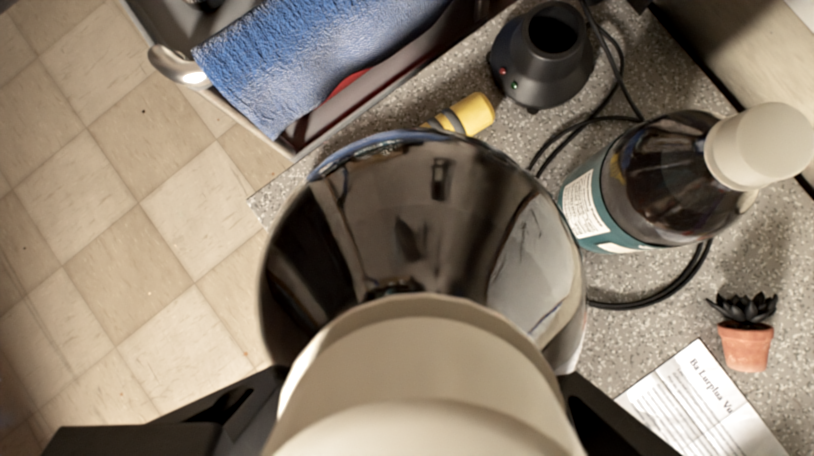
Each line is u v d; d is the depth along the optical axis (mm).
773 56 351
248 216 1370
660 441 97
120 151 1424
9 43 1495
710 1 369
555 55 360
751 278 389
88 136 1439
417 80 430
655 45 414
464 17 848
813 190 398
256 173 1380
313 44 434
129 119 1432
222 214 1377
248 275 1353
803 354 380
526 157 415
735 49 378
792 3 290
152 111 1427
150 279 1378
